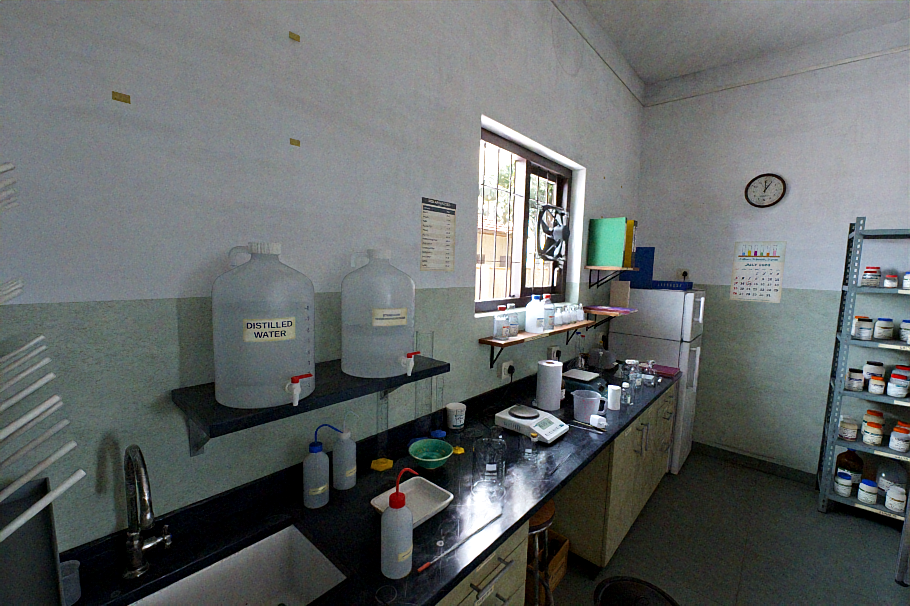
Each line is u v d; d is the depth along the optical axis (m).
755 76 2.970
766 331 3.019
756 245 3.030
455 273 1.733
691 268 3.338
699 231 3.283
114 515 0.890
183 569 0.886
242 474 1.105
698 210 3.279
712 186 3.202
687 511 2.551
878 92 2.543
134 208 0.872
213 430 0.766
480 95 1.755
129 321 0.883
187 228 0.953
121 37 0.827
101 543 0.861
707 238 3.247
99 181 0.823
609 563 2.081
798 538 2.303
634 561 2.099
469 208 1.767
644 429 2.091
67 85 0.772
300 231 1.174
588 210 2.768
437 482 1.272
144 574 0.858
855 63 2.605
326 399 0.954
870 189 2.597
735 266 3.129
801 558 2.139
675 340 2.892
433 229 1.602
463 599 1.002
